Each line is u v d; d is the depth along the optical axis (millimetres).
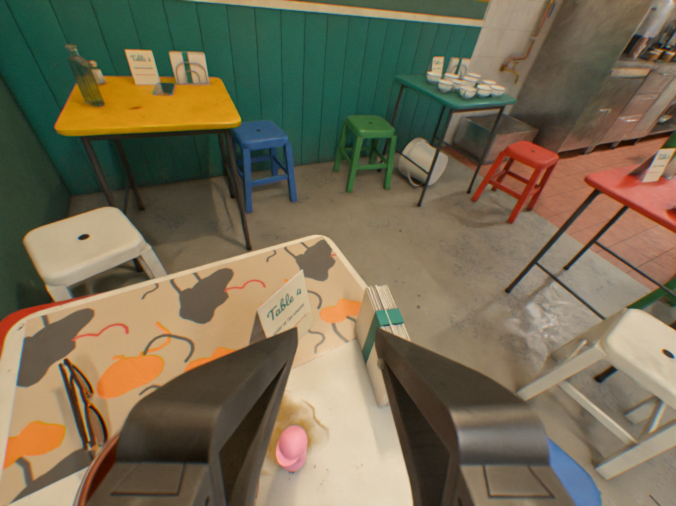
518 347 1417
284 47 1837
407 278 1661
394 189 2341
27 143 1469
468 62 2110
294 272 643
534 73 2906
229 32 1668
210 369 86
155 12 1483
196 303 559
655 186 1195
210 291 582
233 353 99
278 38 1792
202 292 578
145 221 1750
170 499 55
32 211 1351
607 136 3244
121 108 1147
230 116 1212
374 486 391
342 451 415
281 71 1918
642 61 2826
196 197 1974
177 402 67
